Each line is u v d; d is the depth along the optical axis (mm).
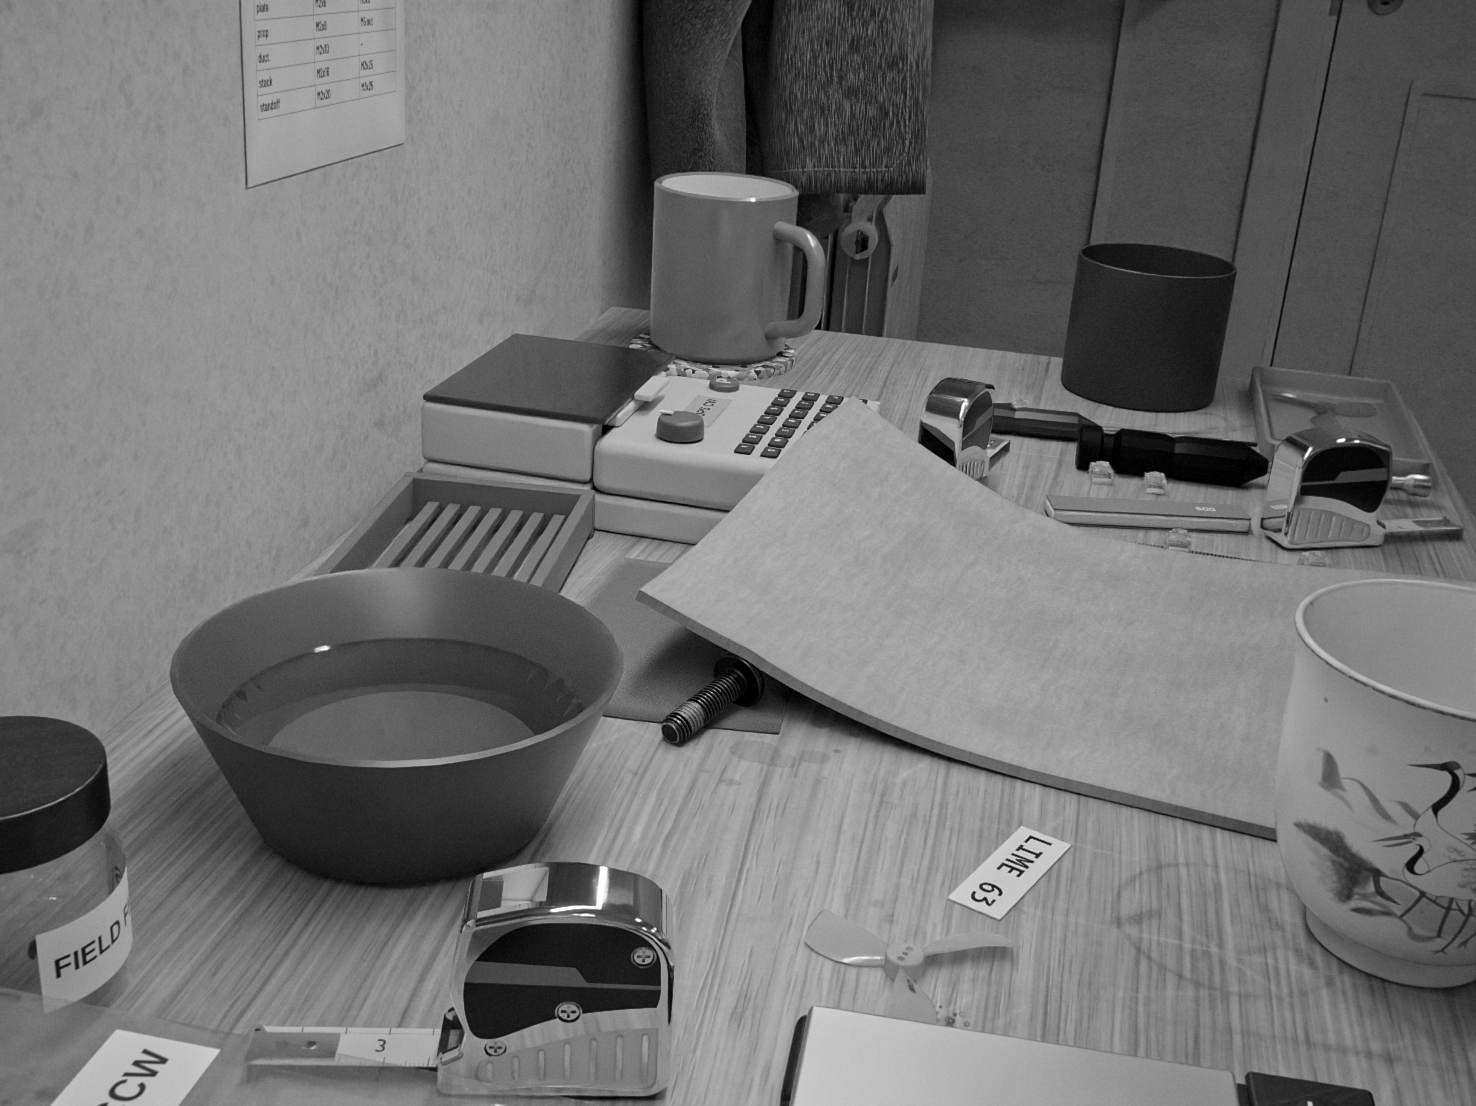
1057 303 2515
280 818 433
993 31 2392
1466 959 420
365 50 681
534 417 682
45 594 508
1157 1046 406
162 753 504
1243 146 2380
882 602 608
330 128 659
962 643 597
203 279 577
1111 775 520
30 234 476
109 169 511
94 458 525
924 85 1045
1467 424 2458
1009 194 2470
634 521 687
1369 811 408
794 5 1024
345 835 429
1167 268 956
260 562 651
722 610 562
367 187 703
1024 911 456
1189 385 903
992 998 419
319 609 507
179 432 575
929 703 551
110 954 384
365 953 420
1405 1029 418
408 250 757
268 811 434
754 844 478
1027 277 2510
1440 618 461
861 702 540
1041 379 952
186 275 565
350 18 663
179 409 573
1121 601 648
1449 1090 398
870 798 506
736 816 492
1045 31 2377
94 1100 303
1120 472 804
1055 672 585
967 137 2453
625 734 534
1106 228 2460
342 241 686
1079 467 806
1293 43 2307
